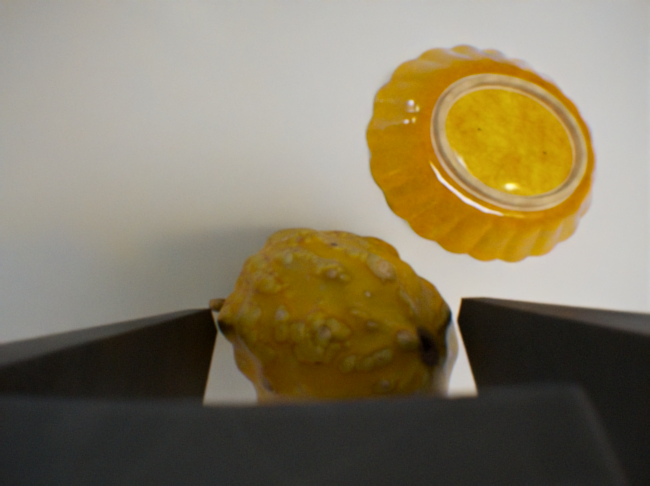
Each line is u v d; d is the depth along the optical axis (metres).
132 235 0.166
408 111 0.164
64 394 0.054
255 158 0.172
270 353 0.111
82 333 0.072
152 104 0.168
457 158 0.161
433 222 0.171
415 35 0.181
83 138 0.165
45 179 0.163
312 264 0.116
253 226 0.172
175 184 0.169
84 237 0.164
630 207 0.192
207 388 0.168
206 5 0.171
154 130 0.168
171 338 0.094
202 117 0.170
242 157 0.172
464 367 0.180
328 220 0.175
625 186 0.192
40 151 0.163
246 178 0.172
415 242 0.179
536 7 0.189
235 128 0.172
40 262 0.162
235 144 0.172
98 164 0.165
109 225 0.165
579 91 0.190
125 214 0.166
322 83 0.176
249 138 0.172
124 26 0.167
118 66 0.167
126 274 0.166
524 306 0.088
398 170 0.168
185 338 0.103
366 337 0.105
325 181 0.175
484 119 0.163
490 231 0.168
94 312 0.164
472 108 0.163
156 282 0.167
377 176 0.175
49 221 0.162
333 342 0.103
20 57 0.162
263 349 0.112
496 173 0.163
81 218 0.164
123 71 0.167
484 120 0.163
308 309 0.109
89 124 0.165
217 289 0.170
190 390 0.104
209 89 0.171
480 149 0.163
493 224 0.165
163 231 0.168
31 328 0.161
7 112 0.161
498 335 0.095
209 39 0.171
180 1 0.170
